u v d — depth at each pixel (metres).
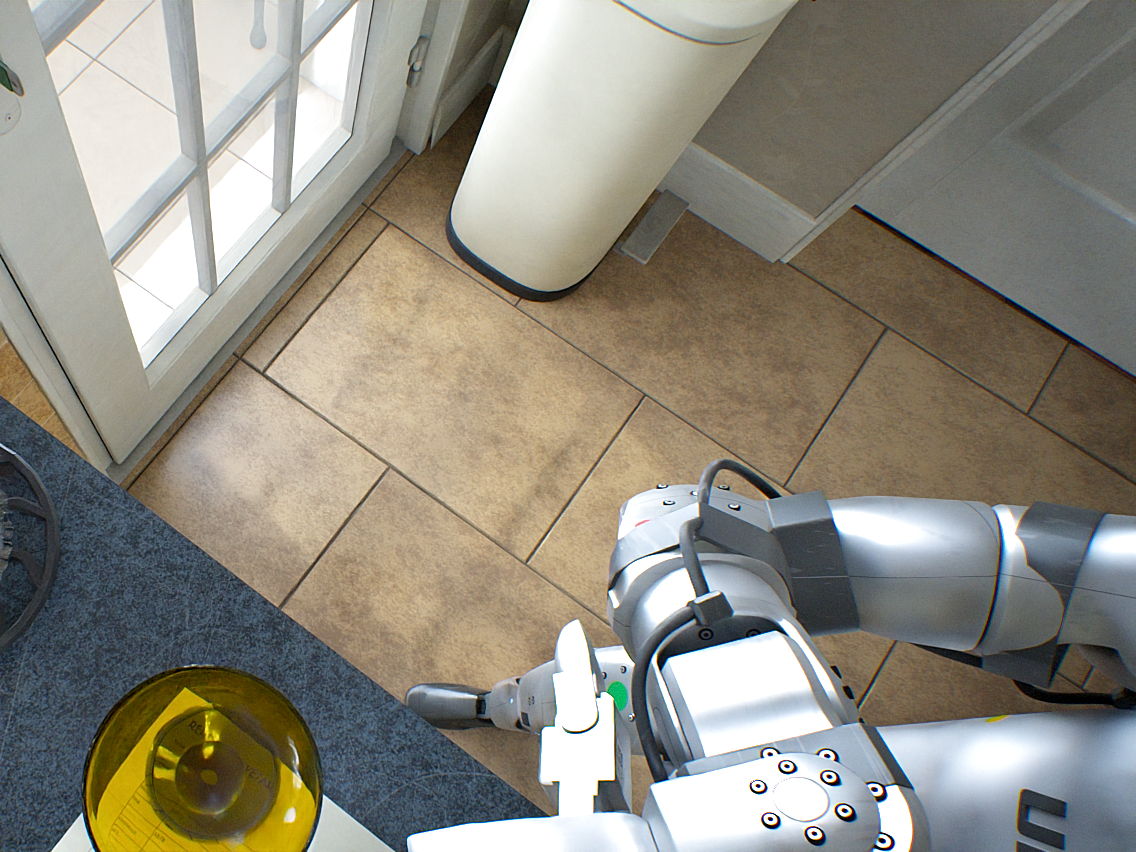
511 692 1.068
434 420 1.503
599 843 0.254
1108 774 0.320
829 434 1.510
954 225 1.525
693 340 1.550
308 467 1.478
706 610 0.302
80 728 0.485
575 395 1.519
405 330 1.545
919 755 0.409
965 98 1.175
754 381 1.532
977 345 1.558
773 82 1.335
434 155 1.637
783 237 1.532
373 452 1.488
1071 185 1.357
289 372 1.521
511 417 1.507
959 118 1.379
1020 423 1.521
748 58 1.031
